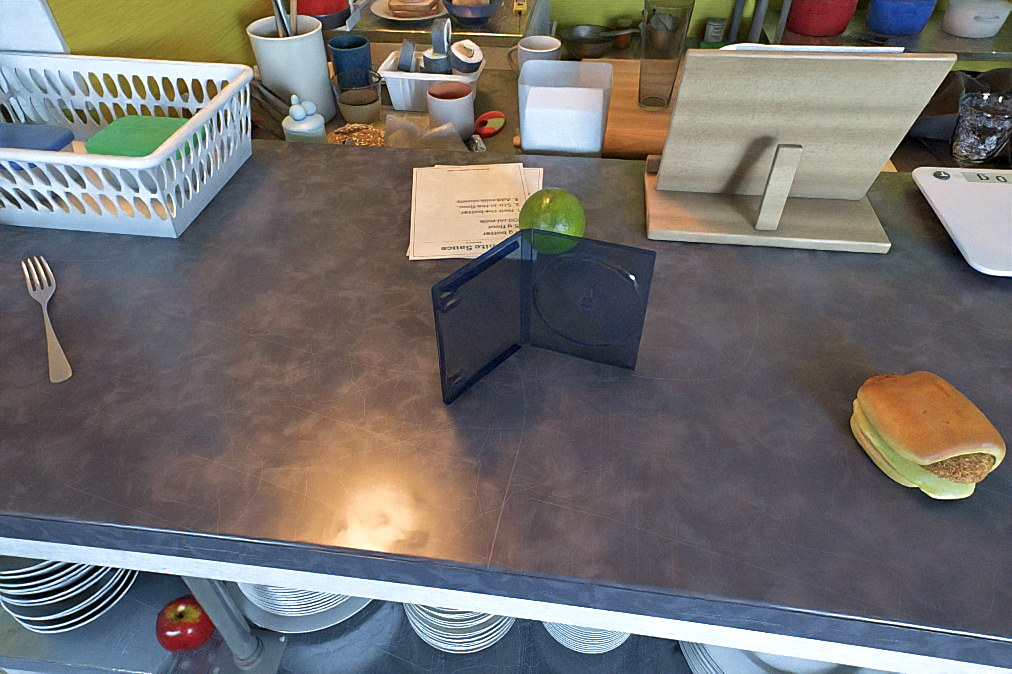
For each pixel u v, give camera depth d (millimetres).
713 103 685
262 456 538
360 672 894
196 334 649
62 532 511
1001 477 515
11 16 881
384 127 1211
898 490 507
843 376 596
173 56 1131
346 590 579
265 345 636
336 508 501
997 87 1213
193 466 532
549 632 911
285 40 1102
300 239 769
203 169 889
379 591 551
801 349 622
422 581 487
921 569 460
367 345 634
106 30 976
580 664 897
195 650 920
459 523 490
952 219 747
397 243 761
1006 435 545
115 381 603
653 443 542
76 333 652
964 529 483
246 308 678
